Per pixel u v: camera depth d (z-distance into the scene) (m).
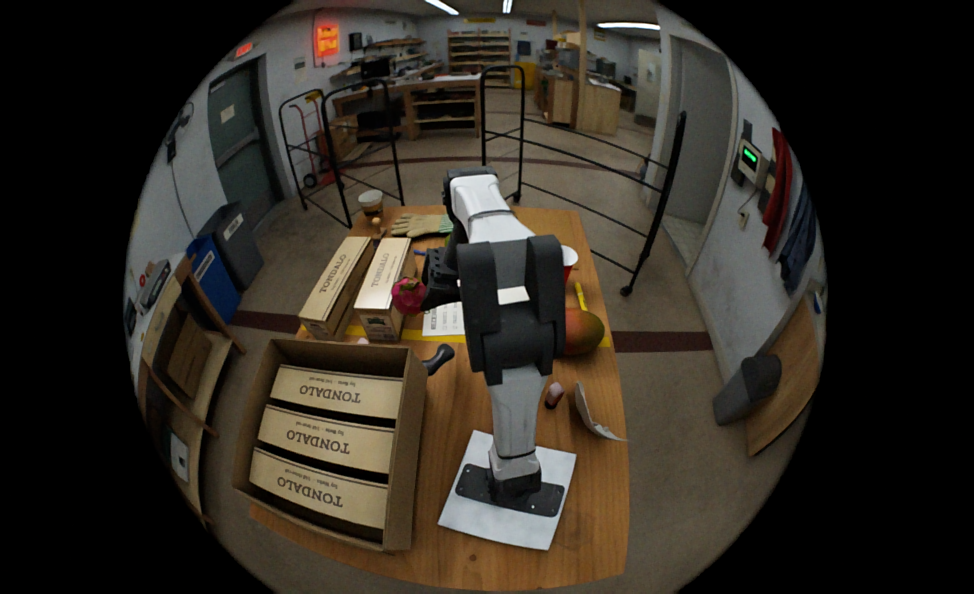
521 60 6.662
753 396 0.920
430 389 0.674
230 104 1.609
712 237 1.620
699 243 1.789
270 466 0.421
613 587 0.730
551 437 0.591
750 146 0.852
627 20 2.903
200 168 1.421
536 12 4.774
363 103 4.351
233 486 0.335
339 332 0.748
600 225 2.438
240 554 0.613
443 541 0.447
